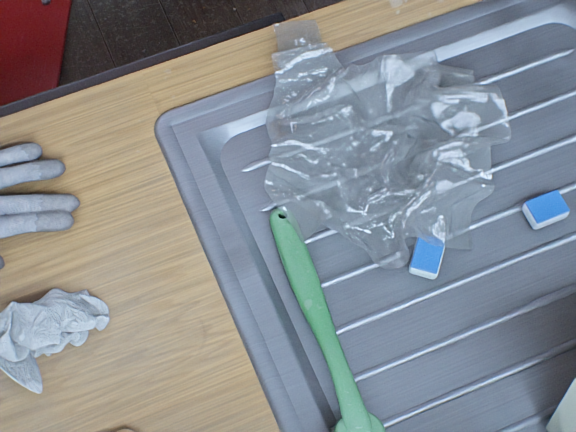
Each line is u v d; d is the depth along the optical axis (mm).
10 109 1088
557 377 870
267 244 923
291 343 876
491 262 916
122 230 924
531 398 862
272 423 848
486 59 1011
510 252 921
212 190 939
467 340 884
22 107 1089
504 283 908
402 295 902
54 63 2073
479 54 1014
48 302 869
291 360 869
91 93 987
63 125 971
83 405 854
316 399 855
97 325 878
